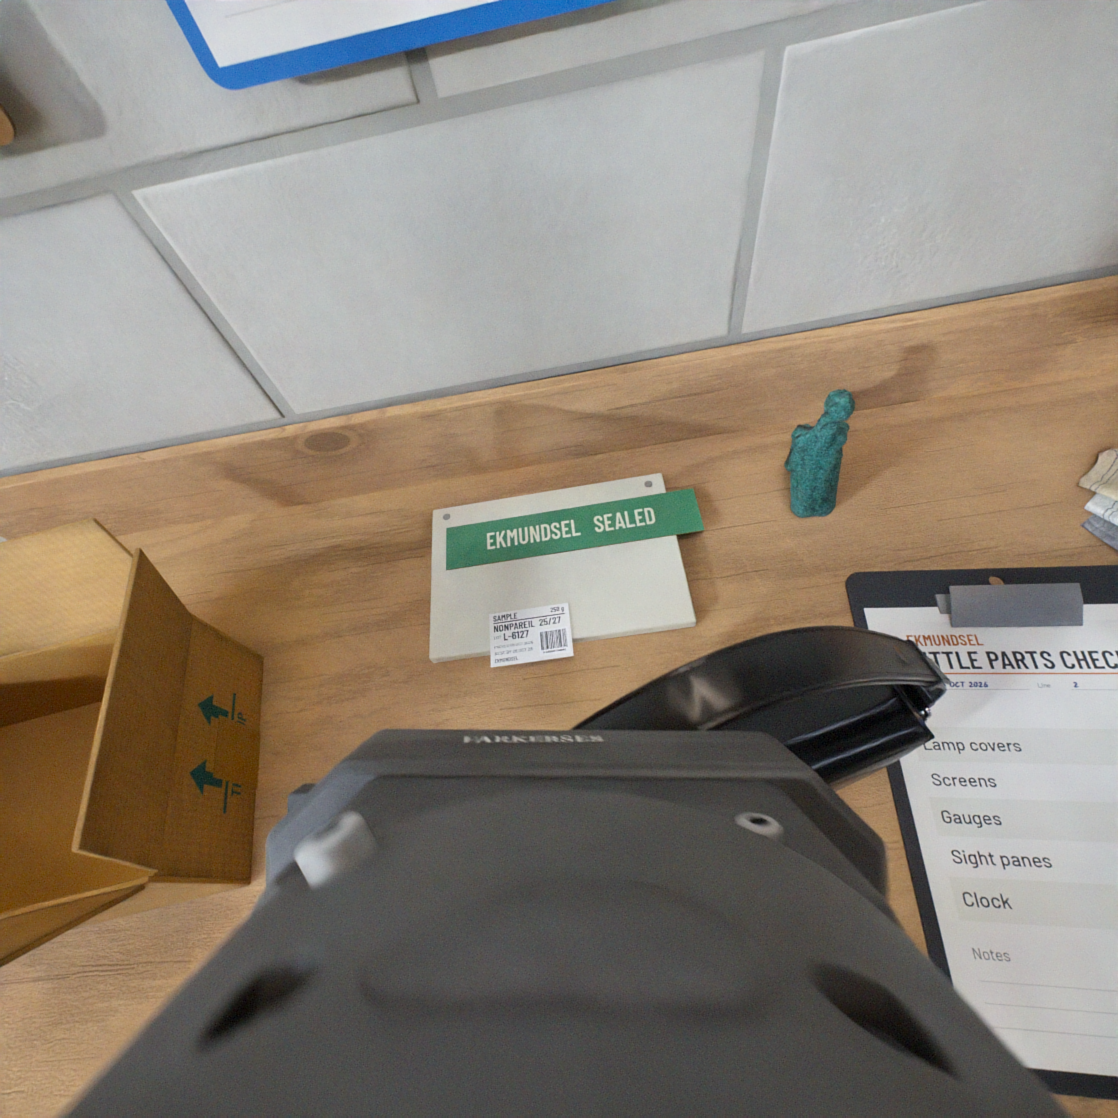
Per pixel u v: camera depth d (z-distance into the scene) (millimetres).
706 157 376
